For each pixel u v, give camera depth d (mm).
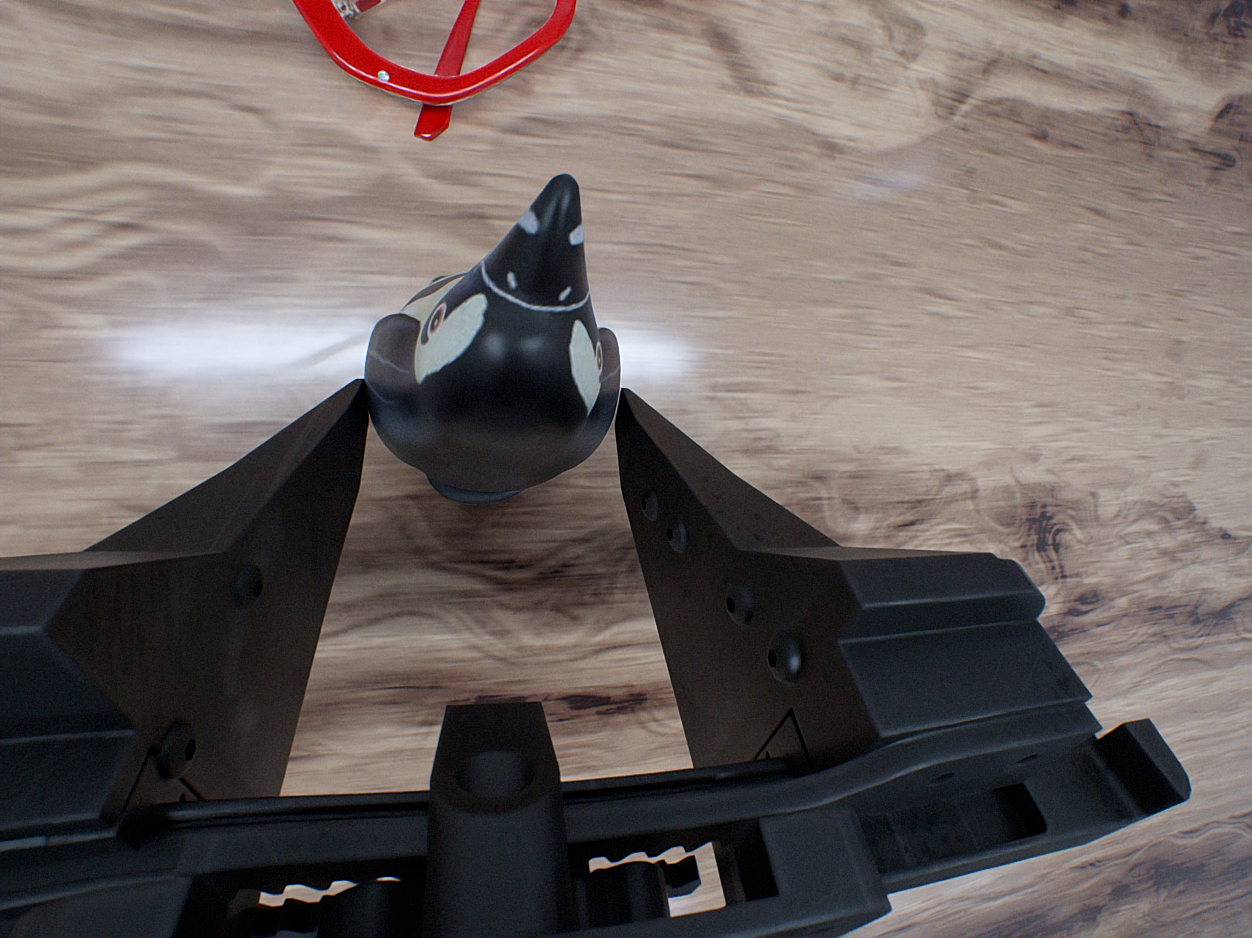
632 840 51
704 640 92
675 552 100
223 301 131
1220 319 228
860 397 184
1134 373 219
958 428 198
